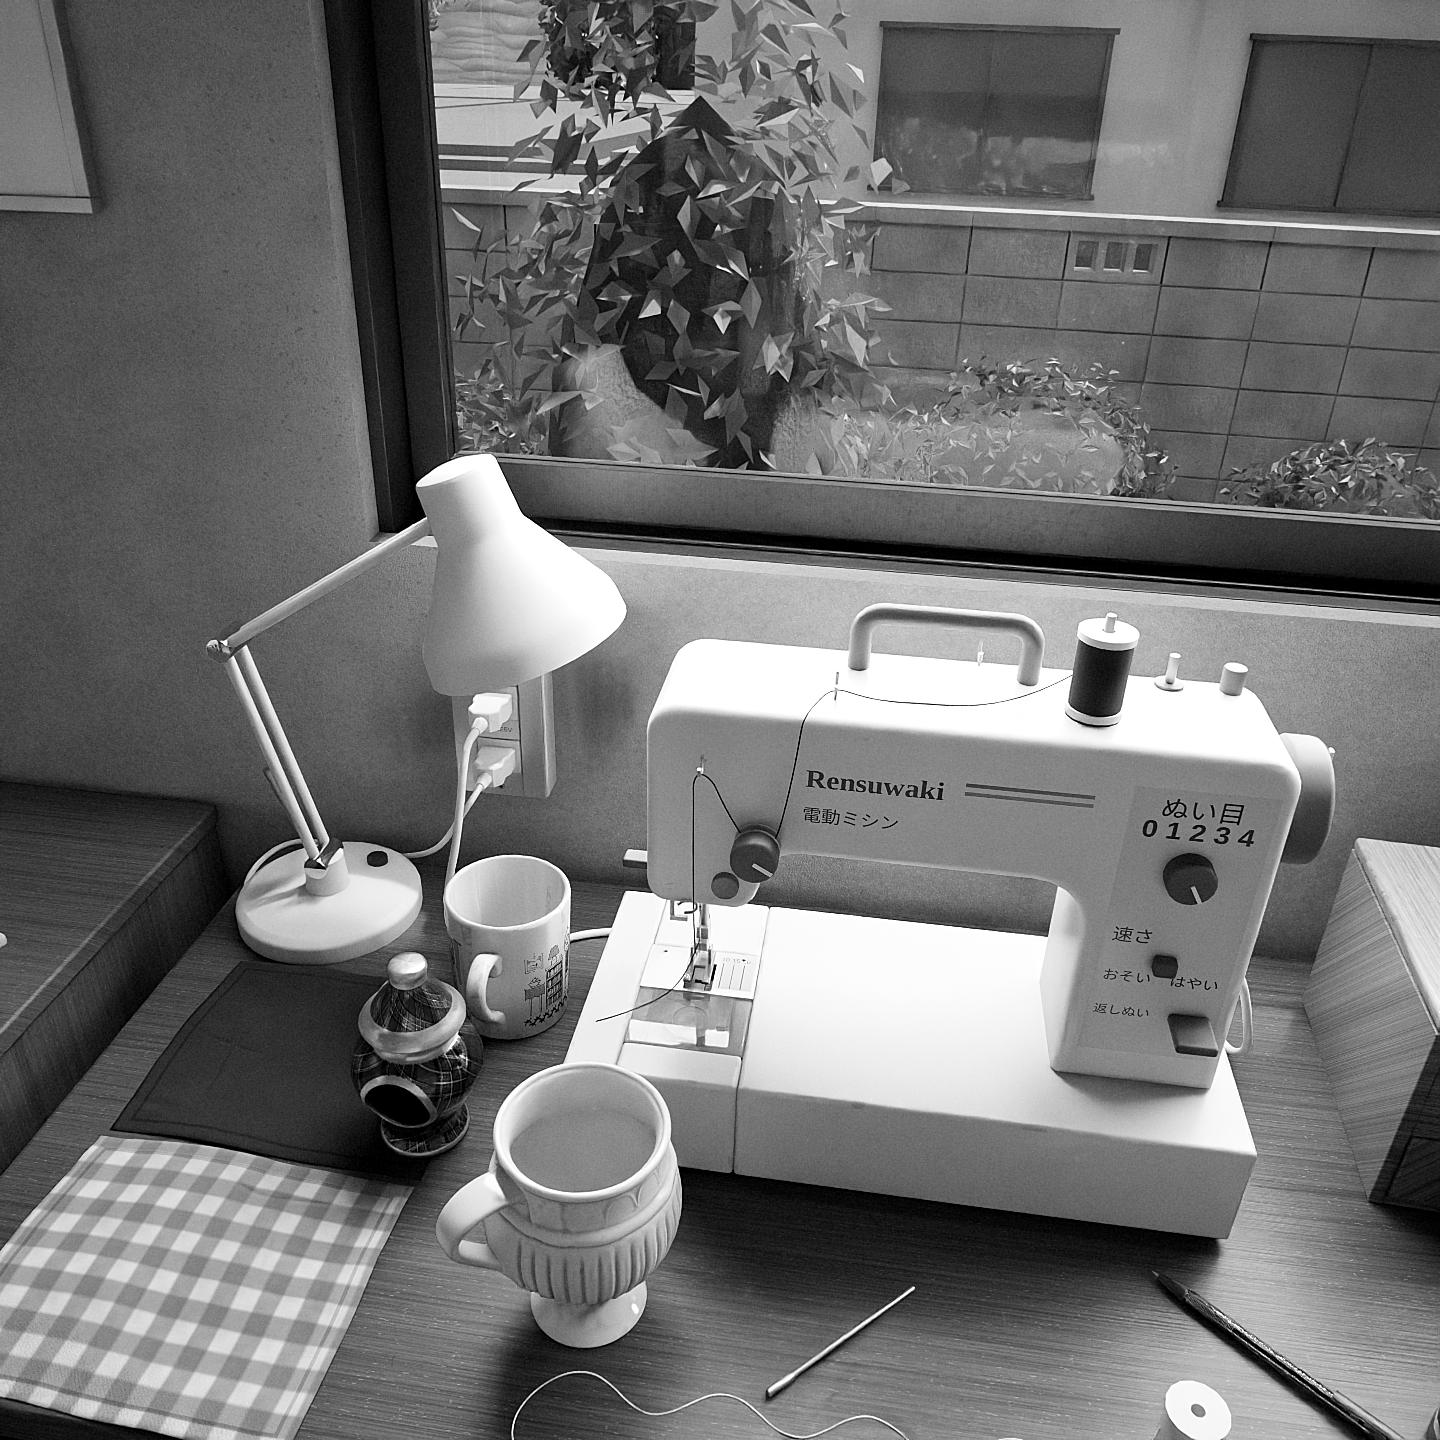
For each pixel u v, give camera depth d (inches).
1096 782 23.35
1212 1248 26.50
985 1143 26.05
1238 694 25.02
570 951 34.84
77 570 36.75
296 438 33.69
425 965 26.55
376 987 33.16
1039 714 24.06
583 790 37.80
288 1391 23.05
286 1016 32.09
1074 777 23.37
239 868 41.37
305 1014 32.14
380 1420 22.64
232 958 34.13
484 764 35.09
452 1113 27.66
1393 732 33.02
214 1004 32.35
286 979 33.34
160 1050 30.90
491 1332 24.30
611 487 35.73
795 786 24.40
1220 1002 25.34
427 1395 23.10
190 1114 28.95
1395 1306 25.31
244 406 33.47
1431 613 32.24
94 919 34.24
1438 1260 26.34
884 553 35.04
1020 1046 27.76
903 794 24.10
